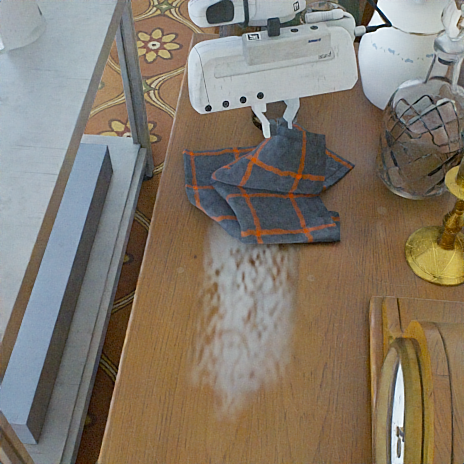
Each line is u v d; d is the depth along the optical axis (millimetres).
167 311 804
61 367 1523
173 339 782
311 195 907
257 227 849
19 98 1310
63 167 1217
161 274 836
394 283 830
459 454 490
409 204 905
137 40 2468
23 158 1215
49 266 1564
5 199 1157
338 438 713
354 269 842
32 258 1096
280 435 714
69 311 1569
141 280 830
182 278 832
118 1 1512
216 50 773
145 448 705
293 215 879
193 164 940
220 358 768
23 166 1203
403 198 911
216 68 793
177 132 984
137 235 1936
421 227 882
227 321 797
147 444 708
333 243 866
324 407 733
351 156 957
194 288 824
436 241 839
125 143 1944
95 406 1627
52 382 1483
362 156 957
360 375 756
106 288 1662
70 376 1510
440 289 825
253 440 711
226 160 944
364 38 967
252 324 794
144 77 2346
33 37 1410
